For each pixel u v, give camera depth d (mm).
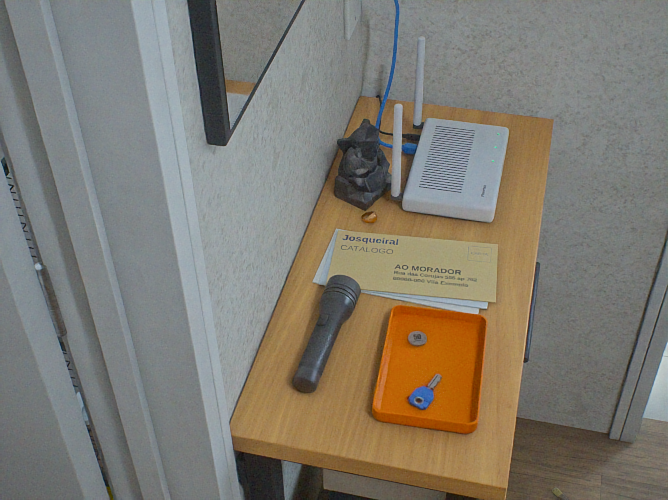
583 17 1409
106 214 785
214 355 946
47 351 892
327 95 1339
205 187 886
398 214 1344
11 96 723
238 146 967
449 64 1517
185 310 845
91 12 653
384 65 1548
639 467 1964
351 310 1173
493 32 1461
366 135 1299
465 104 1560
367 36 1519
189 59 797
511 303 1212
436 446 1052
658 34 1399
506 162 1428
